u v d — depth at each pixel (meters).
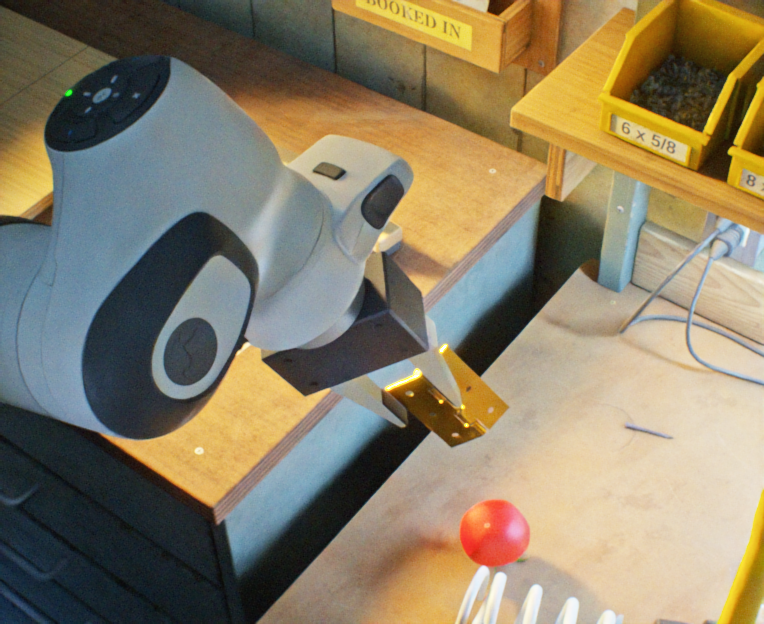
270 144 0.633
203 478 1.112
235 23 1.649
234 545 1.182
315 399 1.174
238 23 1.646
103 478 1.275
